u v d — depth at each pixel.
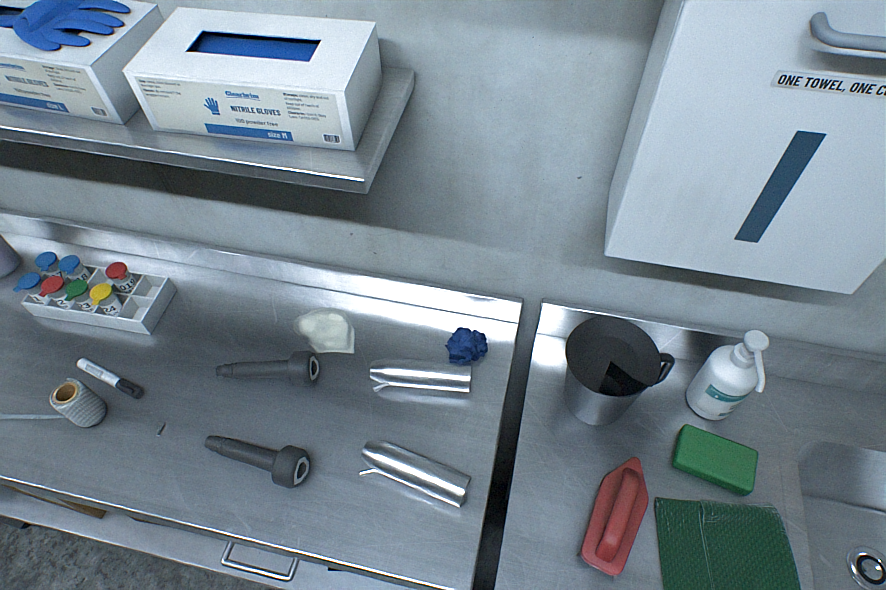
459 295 0.971
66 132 0.603
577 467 0.866
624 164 0.623
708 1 0.426
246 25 0.590
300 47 0.586
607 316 0.924
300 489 0.834
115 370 0.958
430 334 0.989
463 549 0.782
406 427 0.888
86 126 0.609
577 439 0.892
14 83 0.601
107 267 0.990
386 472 0.816
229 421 0.900
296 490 0.834
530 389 0.945
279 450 0.870
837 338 0.867
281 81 0.530
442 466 0.814
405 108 0.710
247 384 0.938
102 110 0.598
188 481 0.844
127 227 1.067
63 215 1.084
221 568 1.401
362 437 0.880
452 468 0.849
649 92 0.531
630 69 0.605
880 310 0.801
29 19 0.576
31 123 0.613
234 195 0.921
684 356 0.964
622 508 0.753
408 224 0.882
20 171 1.002
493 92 0.664
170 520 0.813
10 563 1.622
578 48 0.600
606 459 0.873
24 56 0.566
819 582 0.943
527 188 0.769
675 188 0.568
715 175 0.546
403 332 0.992
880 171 0.504
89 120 0.615
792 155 0.511
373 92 0.613
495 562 1.600
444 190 0.807
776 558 0.770
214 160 0.577
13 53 0.567
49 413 0.913
